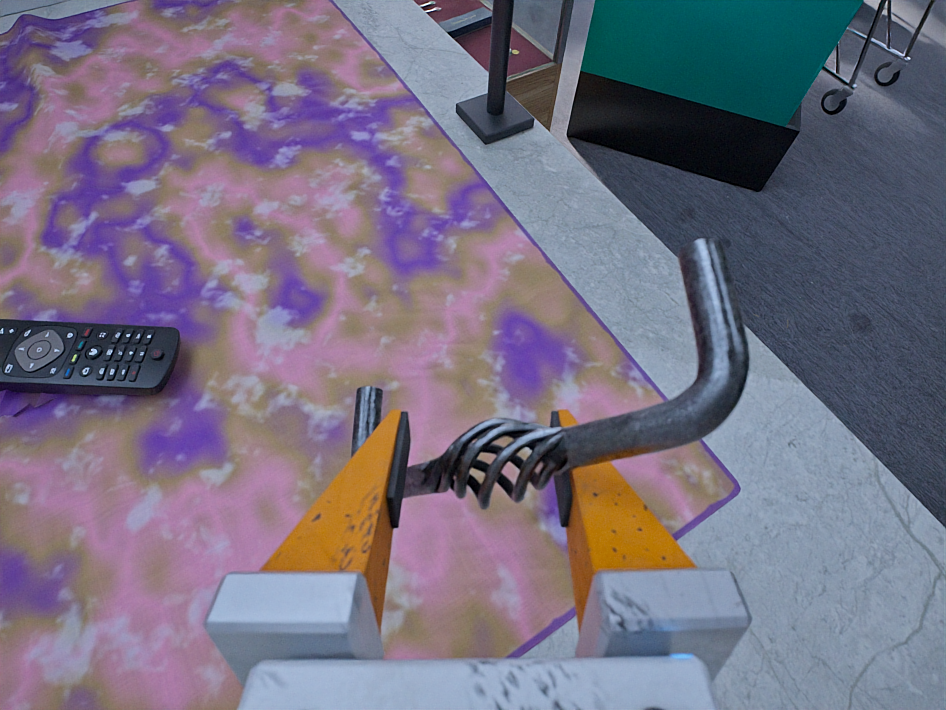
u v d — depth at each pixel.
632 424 0.109
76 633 0.281
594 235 0.458
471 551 0.317
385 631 0.292
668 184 1.827
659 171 1.859
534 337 0.399
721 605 0.095
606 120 1.812
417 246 0.438
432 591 0.304
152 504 0.319
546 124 1.526
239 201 0.453
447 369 0.380
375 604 0.115
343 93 0.539
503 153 0.507
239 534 0.314
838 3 1.308
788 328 1.536
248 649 0.095
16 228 0.424
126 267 0.409
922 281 1.667
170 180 0.461
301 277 0.415
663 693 0.082
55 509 0.314
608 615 0.094
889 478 0.358
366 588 0.101
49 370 0.337
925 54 2.426
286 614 0.093
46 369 0.337
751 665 0.294
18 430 0.337
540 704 0.081
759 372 0.396
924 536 0.338
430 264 0.429
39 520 0.310
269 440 0.345
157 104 0.515
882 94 2.218
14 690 0.266
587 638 0.106
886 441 1.365
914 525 0.341
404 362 0.381
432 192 0.472
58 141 0.468
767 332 1.524
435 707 0.081
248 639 0.093
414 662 0.087
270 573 0.100
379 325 0.396
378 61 0.572
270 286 0.409
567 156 0.510
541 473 0.125
